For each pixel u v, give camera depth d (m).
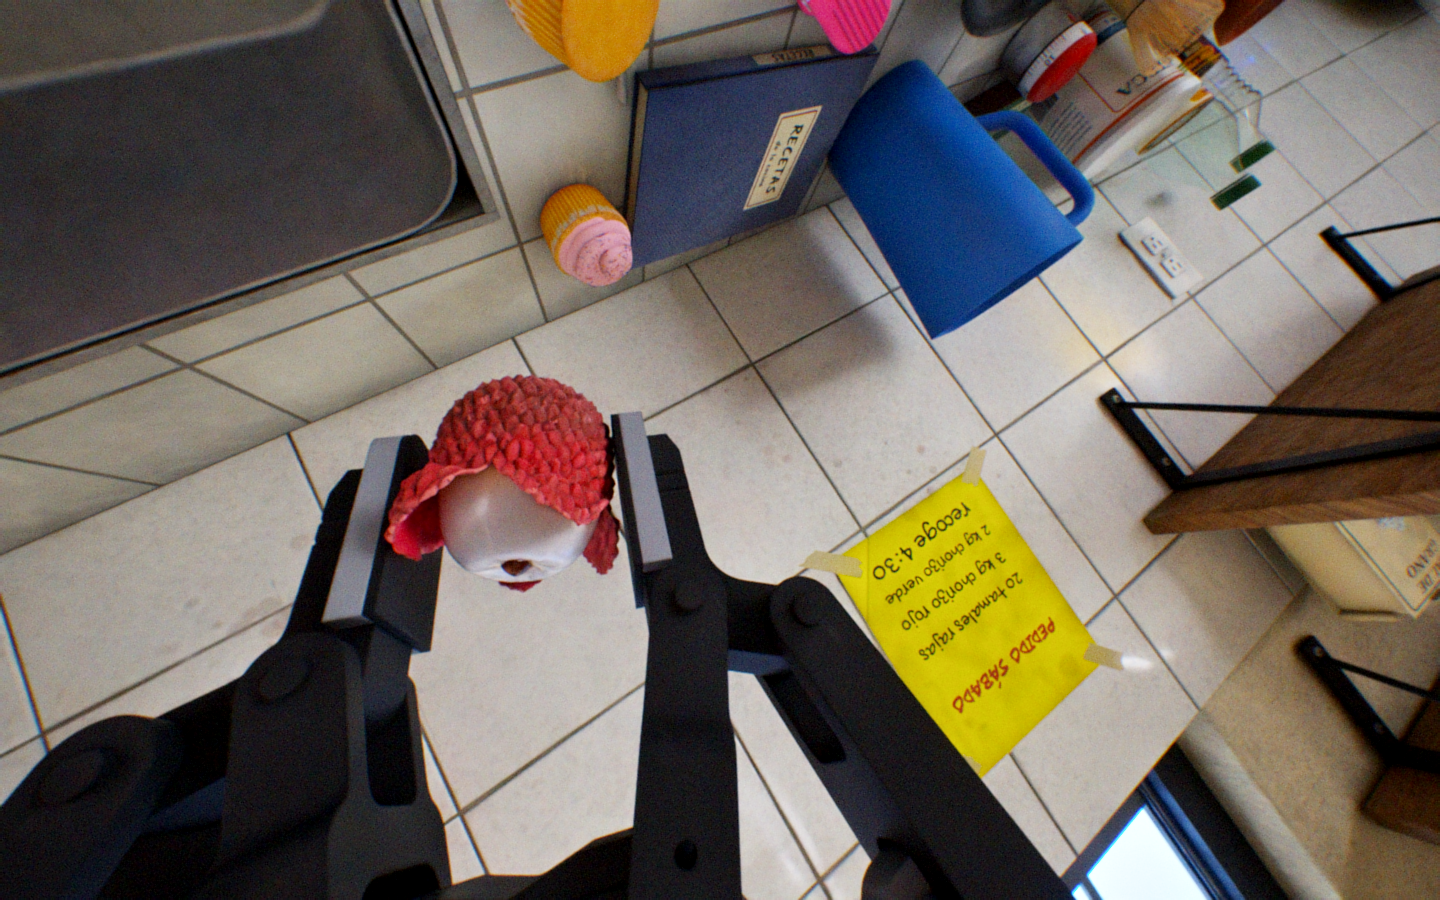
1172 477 0.501
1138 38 0.430
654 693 0.061
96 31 0.258
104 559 0.331
